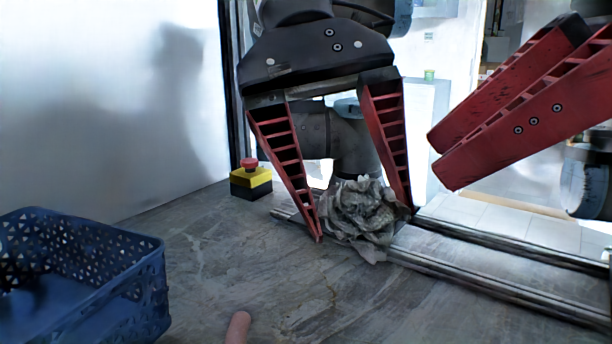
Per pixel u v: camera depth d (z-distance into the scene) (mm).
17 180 579
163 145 785
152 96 743
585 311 456
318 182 3259
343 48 274
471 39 2573
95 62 642
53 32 581
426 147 2621
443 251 627
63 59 600
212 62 847
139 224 725
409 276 565
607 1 182
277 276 569
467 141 171
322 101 611
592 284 536
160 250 430
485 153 169
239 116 892
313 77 274
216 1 823
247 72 266
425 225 695
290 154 258
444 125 238
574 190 428
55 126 610
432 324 471
